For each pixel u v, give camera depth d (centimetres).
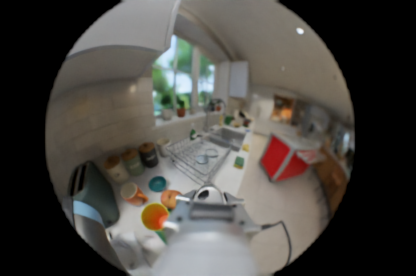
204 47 79.3
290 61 55.3
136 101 36.4
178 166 46.8
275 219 49.4
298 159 75.2
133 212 18.0
